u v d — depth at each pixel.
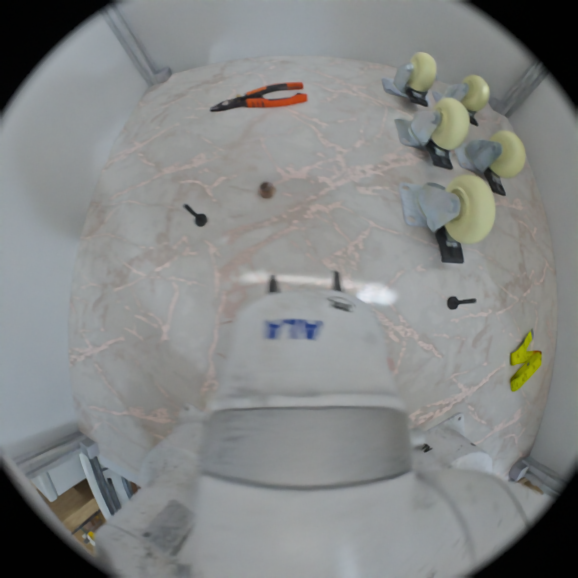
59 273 0.237
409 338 0.231
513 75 0.152
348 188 0.253
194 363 0.241
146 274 0.257
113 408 0.240
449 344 0.226
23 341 0.161
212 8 0.164
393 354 0.230
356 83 0.277
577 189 0.135
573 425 0.110
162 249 0.259
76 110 0.173
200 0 0.139
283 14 0.193
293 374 0.068
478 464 0.135
